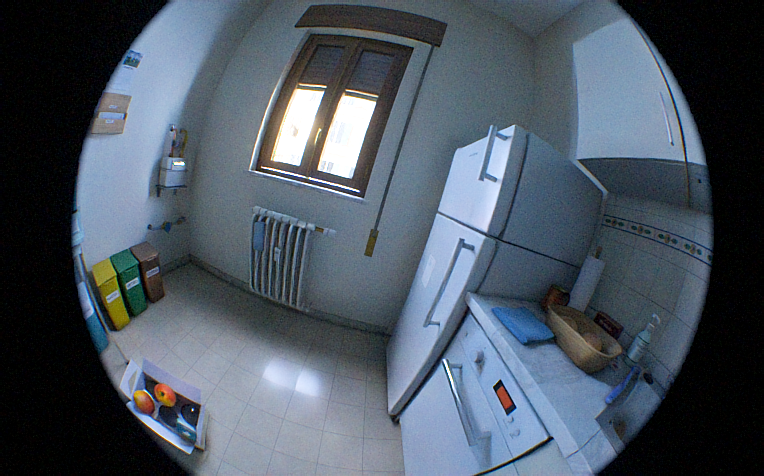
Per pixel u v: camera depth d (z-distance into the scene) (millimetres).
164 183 707
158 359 315
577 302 461
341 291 1353
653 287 202
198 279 1107
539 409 157
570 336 278
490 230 520
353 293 1361
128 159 331
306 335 1169
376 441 556
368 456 458
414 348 760
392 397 764
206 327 777
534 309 510
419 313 853
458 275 615
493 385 312
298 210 1214
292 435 454
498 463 142
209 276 1223
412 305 993
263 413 498
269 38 869
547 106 940
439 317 646
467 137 1163
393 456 477
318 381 842
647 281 239
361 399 809
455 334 607
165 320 566
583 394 140
